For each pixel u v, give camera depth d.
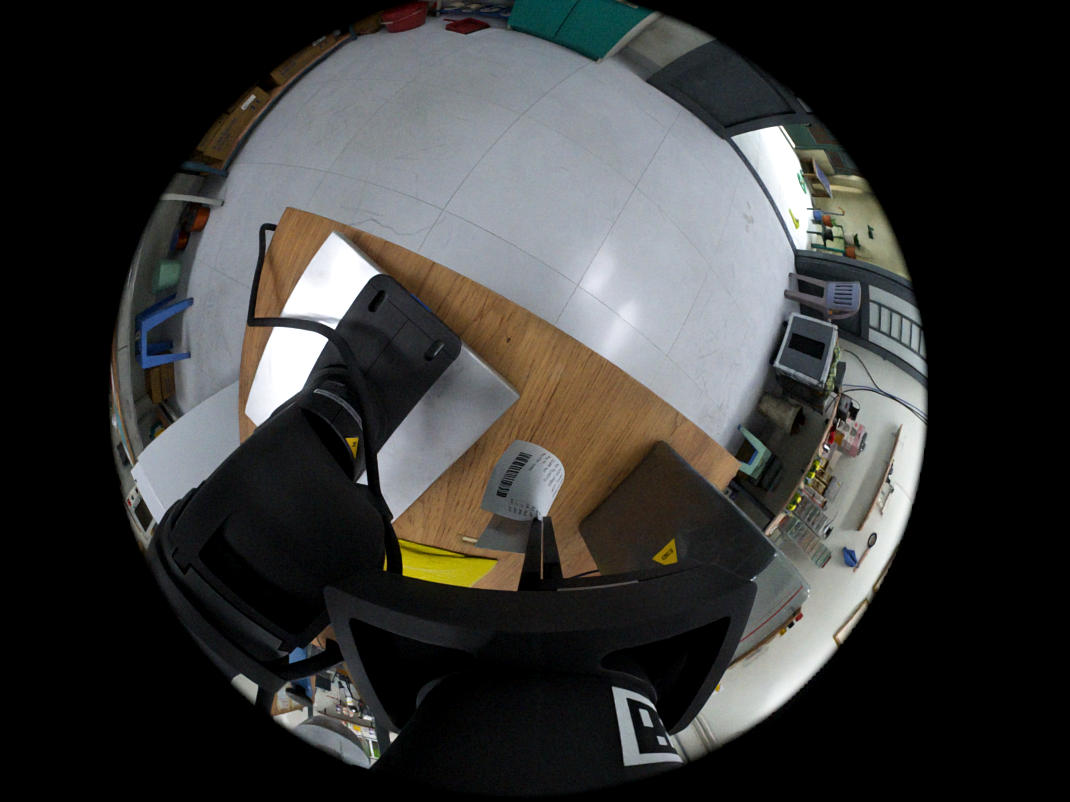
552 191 0.795
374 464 0.111
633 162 0.767
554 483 0.153
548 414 0.215
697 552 0.148
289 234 0.117
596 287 0.972
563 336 0.193
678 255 0.972
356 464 0.113
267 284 0.126
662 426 0.248
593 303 0.995
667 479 0.217
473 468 0.221
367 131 0.521
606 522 0.247
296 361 0.142
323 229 0.126
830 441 0.783
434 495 0.225
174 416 0.508
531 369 0.198
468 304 0.172
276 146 0.358
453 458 0.194
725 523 0.143
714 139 0.686
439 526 0.241
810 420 1.224
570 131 0.681
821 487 0.813
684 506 0.184
